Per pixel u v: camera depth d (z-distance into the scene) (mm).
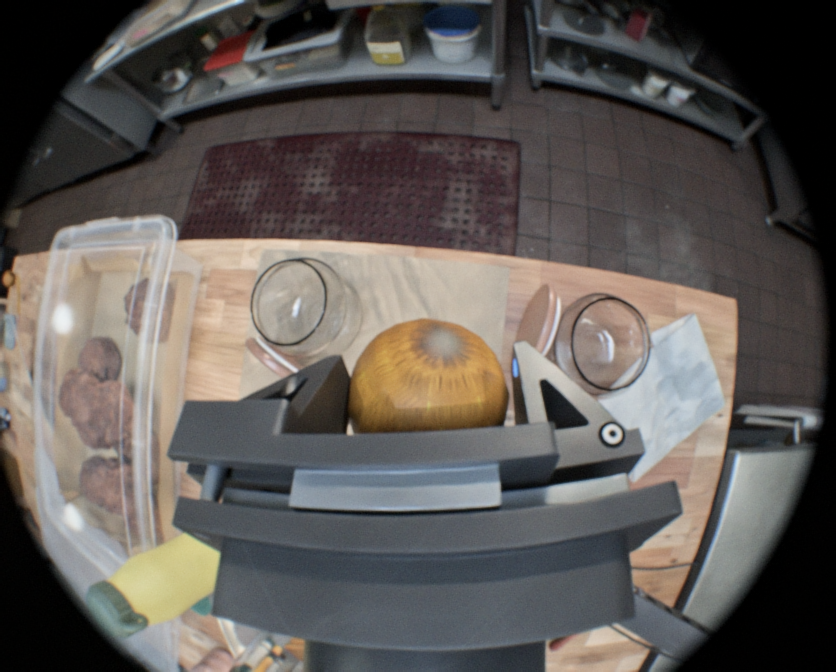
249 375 502
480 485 68
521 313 455
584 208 1335
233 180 1583
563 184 1355
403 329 125
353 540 61
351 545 60
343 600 56
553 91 1393
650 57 913
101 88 1070
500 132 1412
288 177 1538
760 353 1146
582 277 446
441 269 474
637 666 363
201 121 1682
